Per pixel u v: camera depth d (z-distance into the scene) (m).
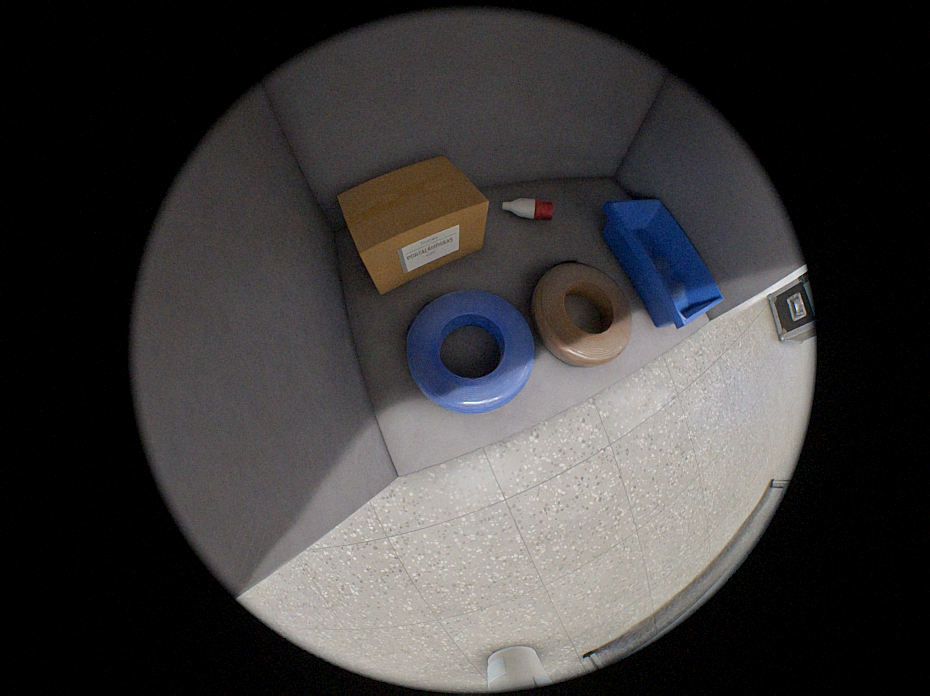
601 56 0.280
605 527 0.529
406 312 0.556
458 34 0.224
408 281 0.577
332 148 0.383
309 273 0.363
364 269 0.582
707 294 0.542
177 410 0.074
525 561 0.501
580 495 0.556
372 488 0.319
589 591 0.466
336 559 0.468
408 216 0.438
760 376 0.683
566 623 0.430
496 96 0.390
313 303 0.354
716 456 0.584
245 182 0.175
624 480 0.567
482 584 0.477
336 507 0.206
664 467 0.577
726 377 0.668
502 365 0.473
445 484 0.554
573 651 0.385
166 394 0.068
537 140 0.548
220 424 0.107
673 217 0.564
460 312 0.497
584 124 0.506
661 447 0.594
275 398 0.186
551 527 0.530
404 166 0.516
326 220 0.547
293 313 0.274
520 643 0.406
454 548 0.507
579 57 0.290
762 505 0.510
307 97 0.246
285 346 0.234
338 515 0.201
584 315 0.578
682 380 0.654
